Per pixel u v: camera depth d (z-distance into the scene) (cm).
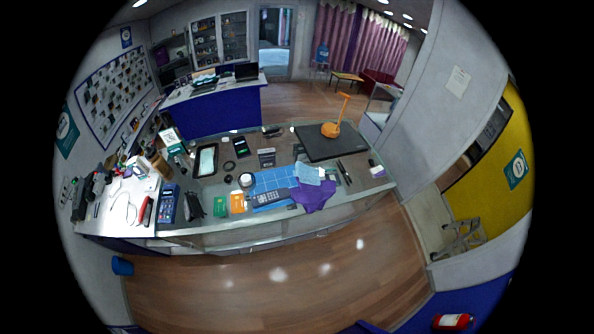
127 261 75.0
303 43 254.7
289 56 280.1
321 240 134.6
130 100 119.1
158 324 49.4
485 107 32.9
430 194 174.8
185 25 131.3
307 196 54.9
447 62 51.8
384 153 179.0
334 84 359.5
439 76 68.8
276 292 103.7
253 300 96.9
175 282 90.2
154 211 46.4
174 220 45.8
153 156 42.5
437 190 180.9
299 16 193.2
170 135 55.9
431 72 75.3
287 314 91.8
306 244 131.6
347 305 97.1
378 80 331.2
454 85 57.2
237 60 230.0
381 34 223.7
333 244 132.7
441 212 156.4
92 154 53.0
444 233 135.7
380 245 132.2
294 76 329.3
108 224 33.6
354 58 290.0
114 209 39.8
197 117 156.7
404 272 112.2
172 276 92.9
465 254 61.8
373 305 94.5
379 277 112.0
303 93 301.0
